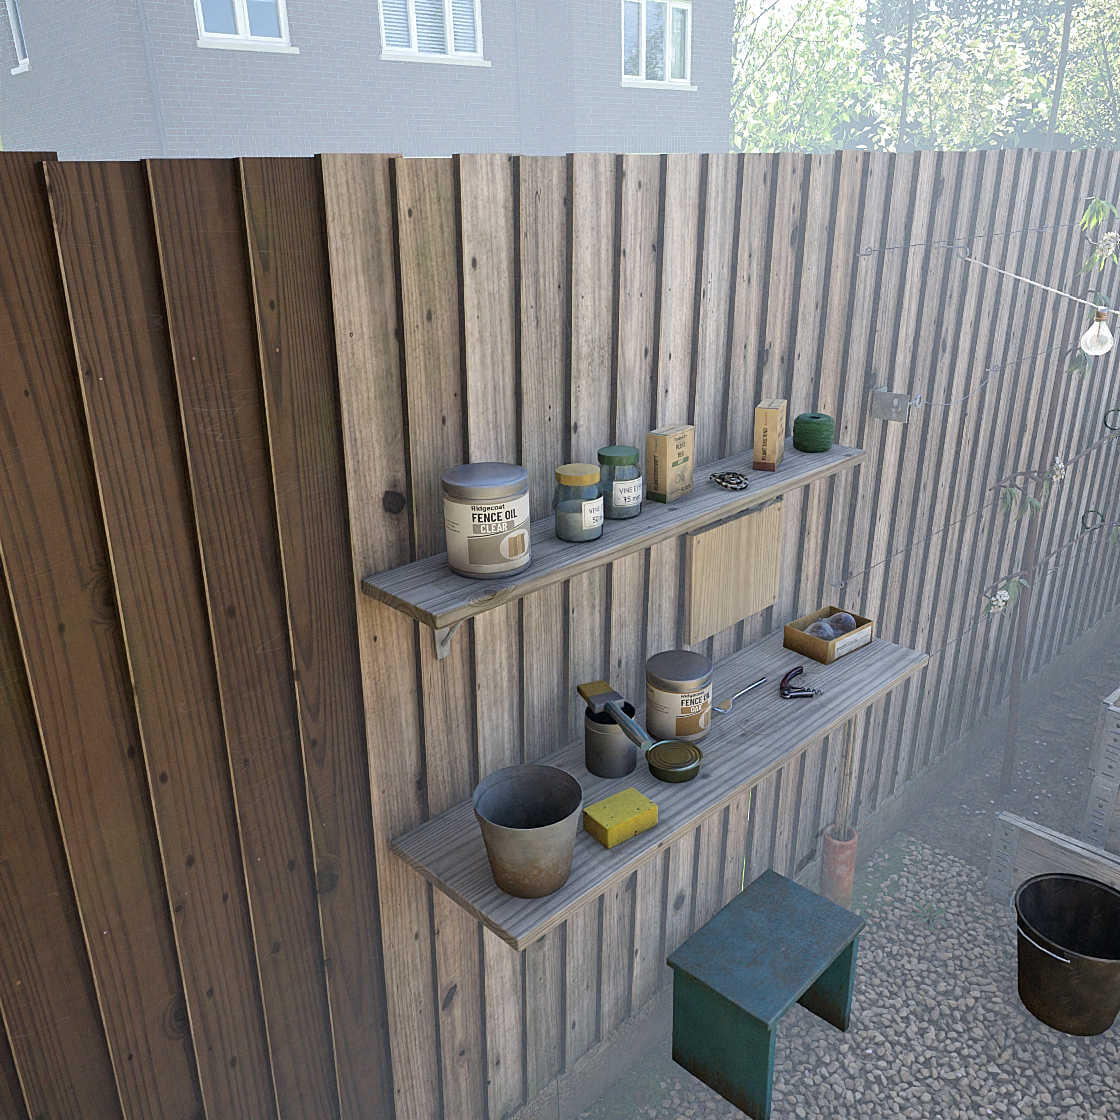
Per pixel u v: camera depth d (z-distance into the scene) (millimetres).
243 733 1210
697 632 1809
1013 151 2270
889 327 2079
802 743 1637
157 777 1141
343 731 1327
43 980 1113
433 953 1566
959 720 2969
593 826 1407
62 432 984
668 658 1660
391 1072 1562
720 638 1912
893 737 2647
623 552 1369
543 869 1276
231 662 1172
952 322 2275
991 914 2512
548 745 1637
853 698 1769
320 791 1316
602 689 1594
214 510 1109
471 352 1304
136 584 1067
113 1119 1232
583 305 1430
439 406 1299
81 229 942
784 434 1716
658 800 1497
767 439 1654
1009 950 2377
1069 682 3616
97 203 949
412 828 1466
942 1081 2048
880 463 2199
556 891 1312
